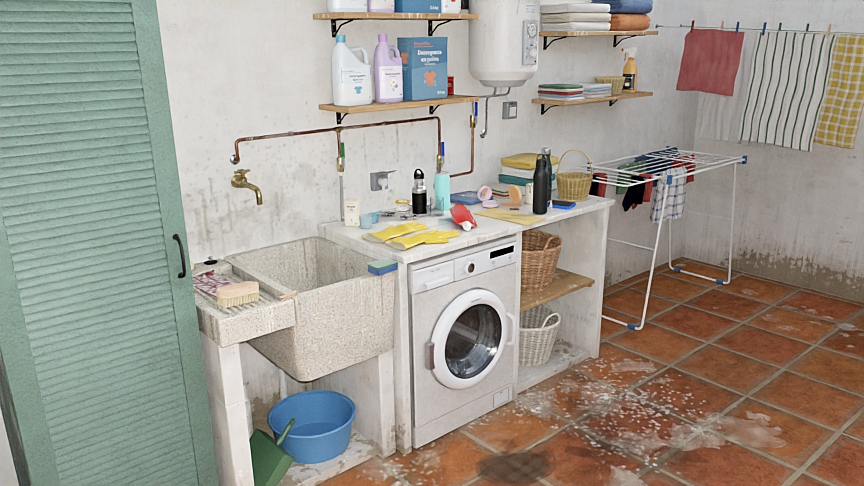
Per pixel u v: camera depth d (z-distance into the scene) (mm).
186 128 2518
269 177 2788
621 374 3468
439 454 2825
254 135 2703
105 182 1909
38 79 1748
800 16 4286
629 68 4037
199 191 2605
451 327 2747
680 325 4040
